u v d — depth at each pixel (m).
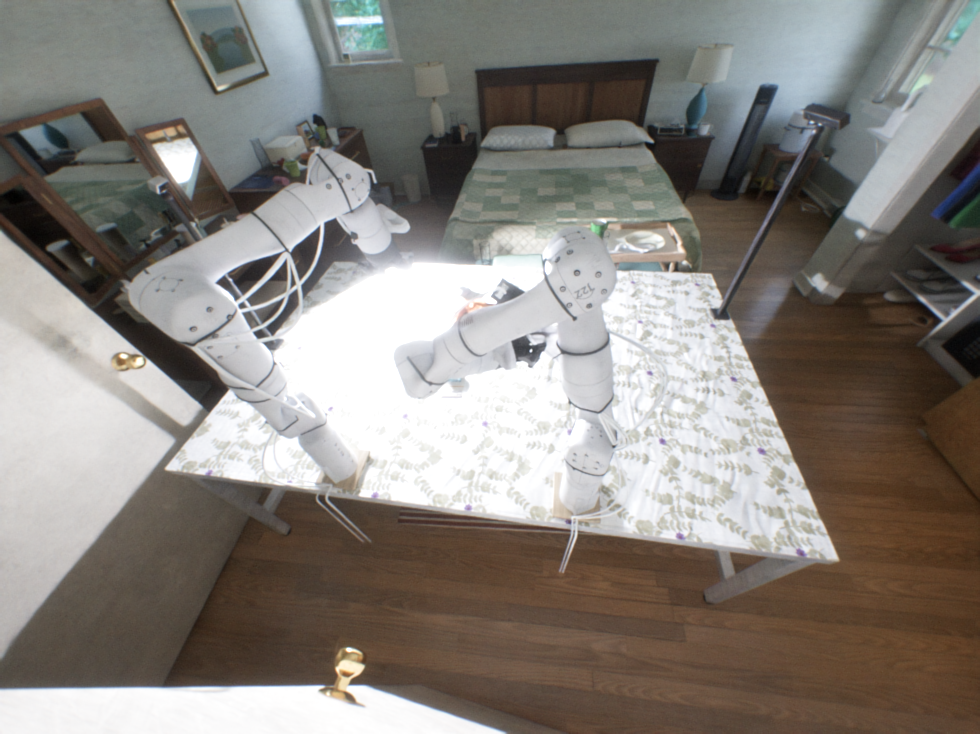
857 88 3.109
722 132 3.465
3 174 1.406
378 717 0.524
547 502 0.979
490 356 0.691
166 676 1.315
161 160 1.886
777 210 1.118
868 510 1.566
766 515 0.922
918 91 1.891
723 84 3.199
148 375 1.241
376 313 1.591
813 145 0.981
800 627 1.311
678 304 1.506
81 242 1.572
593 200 2.467
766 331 2.341
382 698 0.708
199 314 0.471
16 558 0.923
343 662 0.587
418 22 3.106
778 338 2.293
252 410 1.261
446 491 1.017
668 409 1.157
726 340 1.348
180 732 0.264
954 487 1.609
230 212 2.445
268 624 1.418
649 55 3.108
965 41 1.653
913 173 1.854
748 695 1.199
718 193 3.667
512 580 1.469
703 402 1.167
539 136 3.190
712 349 1.322
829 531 1.520
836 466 1.707
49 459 0.985
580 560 1.504
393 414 1.211
